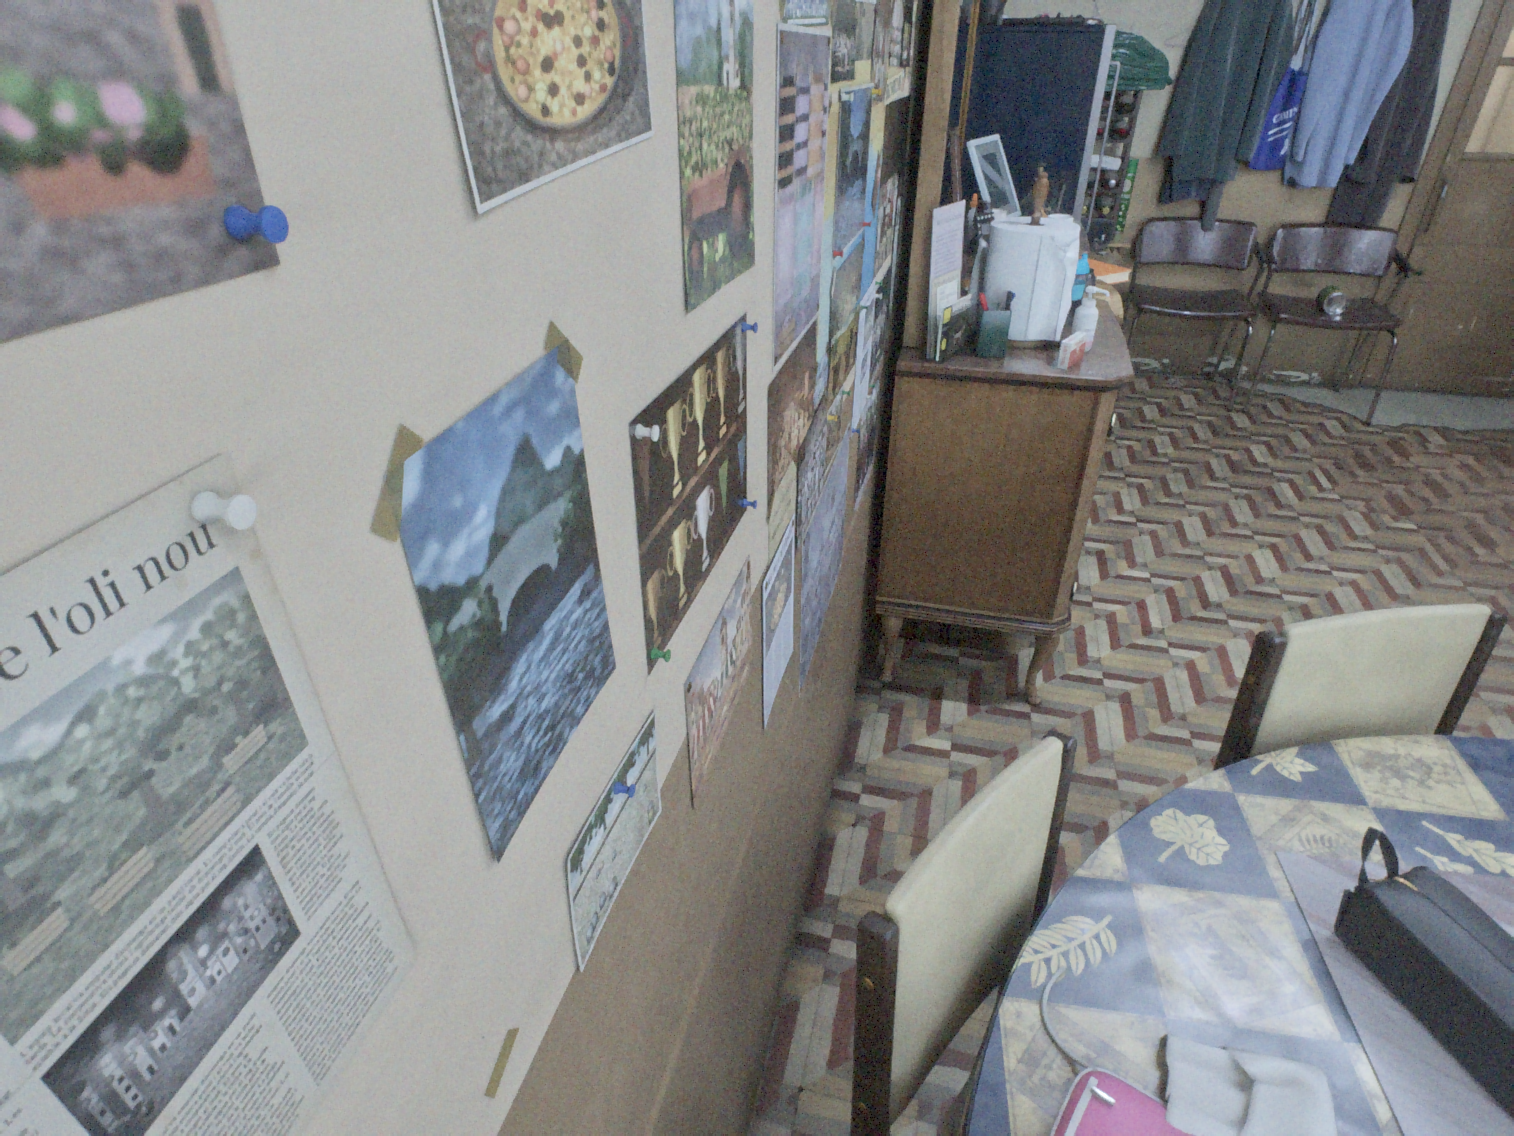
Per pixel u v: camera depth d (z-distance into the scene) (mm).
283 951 279
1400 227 4032
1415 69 3623
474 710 376
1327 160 3875
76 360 190
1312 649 1075
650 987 719
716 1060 1056
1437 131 3816
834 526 1479
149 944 228
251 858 260
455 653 356
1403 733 1180
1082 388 1851
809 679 1427
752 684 970
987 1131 725
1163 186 4165
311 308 256
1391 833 996
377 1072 342
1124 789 2061
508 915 438
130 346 202
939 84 1706
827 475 1325
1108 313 2236
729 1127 1222
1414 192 3949
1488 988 745
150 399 209
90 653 202
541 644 433
